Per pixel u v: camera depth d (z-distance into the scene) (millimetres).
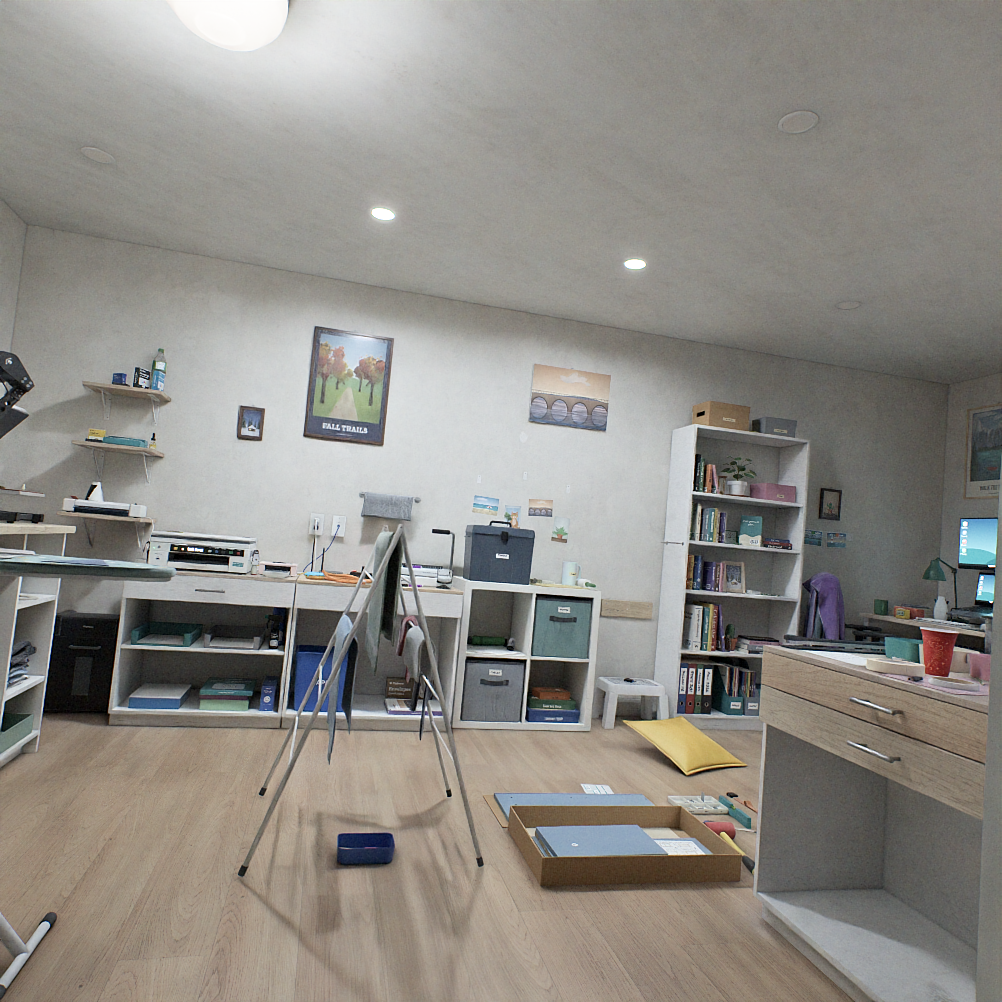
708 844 2392
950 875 1873
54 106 2542
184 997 1455
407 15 1937
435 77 2183
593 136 2415
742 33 1894
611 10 1854
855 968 1647
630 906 1987
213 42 1893
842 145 2347
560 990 1584
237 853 2094
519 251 3407
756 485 4447
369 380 4021
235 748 3048
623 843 2235
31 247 3637
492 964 1657
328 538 3941
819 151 2390
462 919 1839
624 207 2886
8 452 3574
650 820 2560
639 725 3525
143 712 3235
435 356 4131
